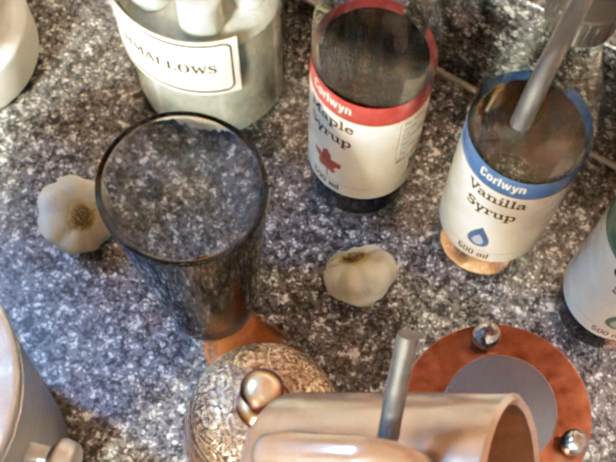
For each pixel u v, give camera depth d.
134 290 0.586
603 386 0.600
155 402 0.571
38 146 0.602
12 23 0.569
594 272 0.523
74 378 0.569
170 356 0.578
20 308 0.576
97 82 0.617
